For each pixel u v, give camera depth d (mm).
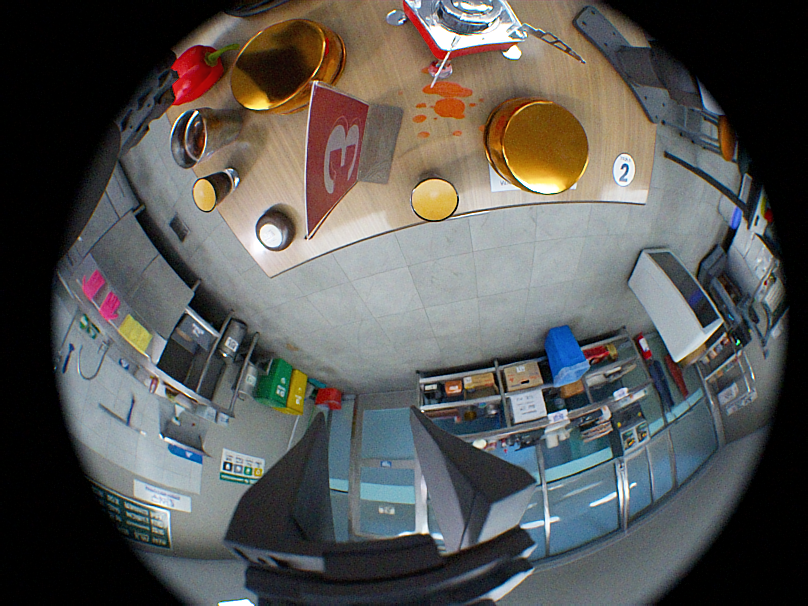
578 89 92
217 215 782
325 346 1946
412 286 1378
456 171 214
